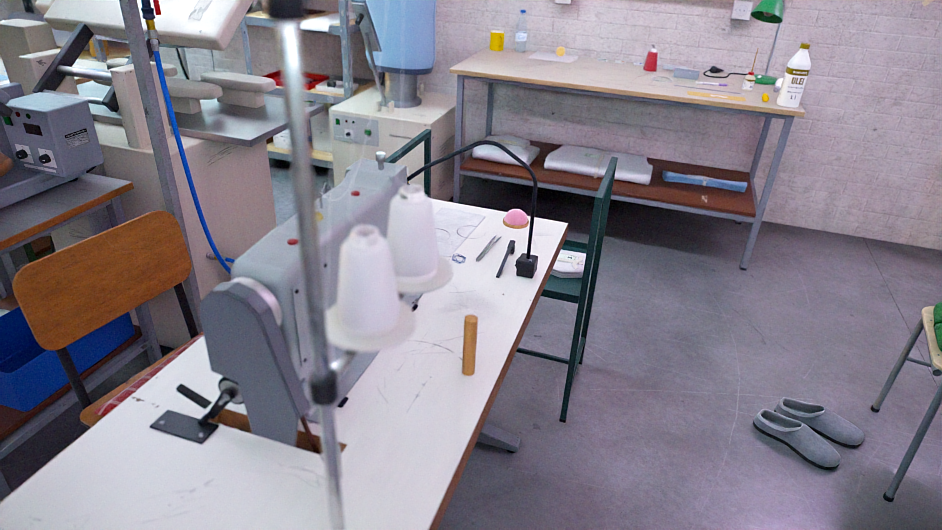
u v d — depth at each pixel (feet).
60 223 5.373
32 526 2.601
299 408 2.918
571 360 6.352
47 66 6.178
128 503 2.720
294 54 1.435
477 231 5.177
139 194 6.366
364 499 2.796
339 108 10.353
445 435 3.158
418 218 2.345
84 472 2.853
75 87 6.513
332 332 2.153
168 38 6.200
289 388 2.853
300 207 1.632
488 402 3.419
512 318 4.094
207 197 6.656
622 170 10.316
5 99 4.969
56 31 13.475
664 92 9.099
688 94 9.052
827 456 6.325
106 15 6.376
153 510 2.695
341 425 3.185
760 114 8.799
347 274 2.044
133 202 6.449
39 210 5.281
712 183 10.346
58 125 5.238
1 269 6.998
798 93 8.568
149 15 5.010
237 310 2.690
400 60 10.074
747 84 9.346
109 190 5.699
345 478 2.893
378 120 10.122
